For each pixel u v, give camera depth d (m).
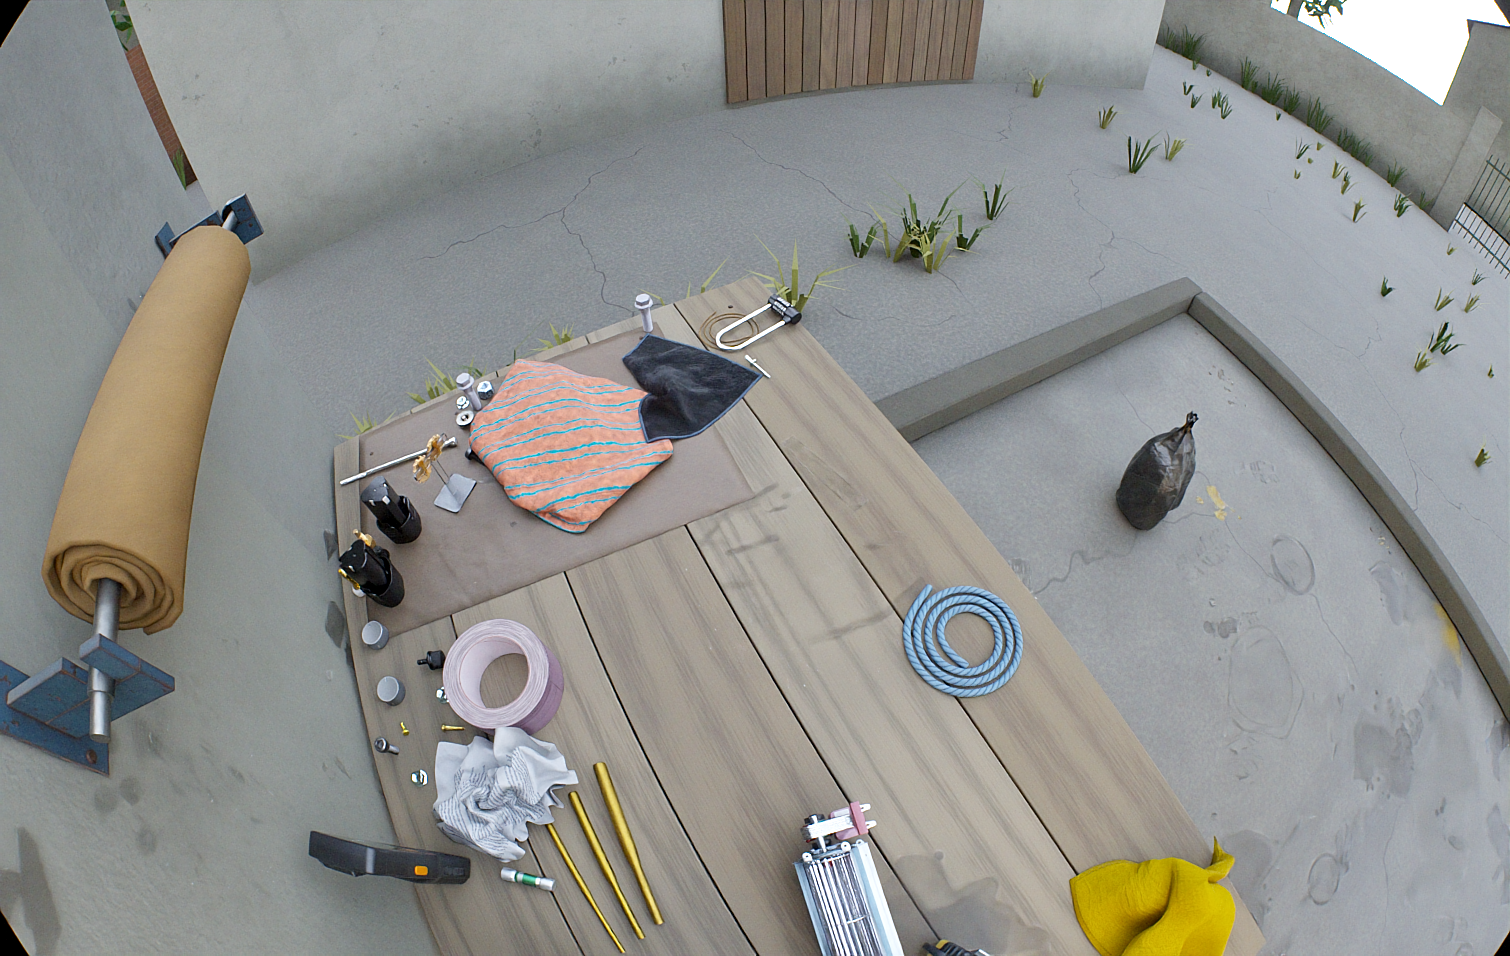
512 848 0.451
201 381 0.278
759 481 0.726
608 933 0.424
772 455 0.749
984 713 0.553
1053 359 1.864
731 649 0.604
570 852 0.475
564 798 0.508
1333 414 1.735
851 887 0.436
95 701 0.137
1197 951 0.351
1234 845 0.999
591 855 0.475
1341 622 1.323
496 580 0.648
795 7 3.032
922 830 0.487
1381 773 0.993
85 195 0.238
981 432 1.805
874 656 0.596
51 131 0.175
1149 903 0.378
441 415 0.802
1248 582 1.449
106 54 0.226
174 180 0.401
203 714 0.290
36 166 0.166
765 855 0.479
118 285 0.298
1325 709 1.166
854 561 0.661
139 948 0.117
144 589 0.193
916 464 0.738
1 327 0.150
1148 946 0.351
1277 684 1.243
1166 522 1.593
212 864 0.216
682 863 0.474
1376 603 1.340
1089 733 0.529
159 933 0.137
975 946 0.411
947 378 1.790
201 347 0.285
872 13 3.253
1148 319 2.055
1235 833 1.018
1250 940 0.351
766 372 0.834
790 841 0.487
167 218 0.388
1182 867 0.382
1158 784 0.485
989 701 0.560
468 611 0.625
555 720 0.555
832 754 0.537
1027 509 1.636
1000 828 0.481
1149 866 0.408
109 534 0.165
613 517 0.698
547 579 0.651
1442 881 0.686
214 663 0.332
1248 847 0.986
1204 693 1.265
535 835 0.483
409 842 0.464
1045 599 1.469
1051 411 1.858
